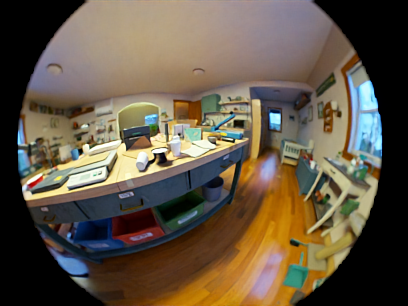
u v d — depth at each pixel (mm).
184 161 339
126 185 187
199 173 442
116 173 202
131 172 230
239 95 2275
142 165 250
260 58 711
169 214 670
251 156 2496
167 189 332
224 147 510
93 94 754
